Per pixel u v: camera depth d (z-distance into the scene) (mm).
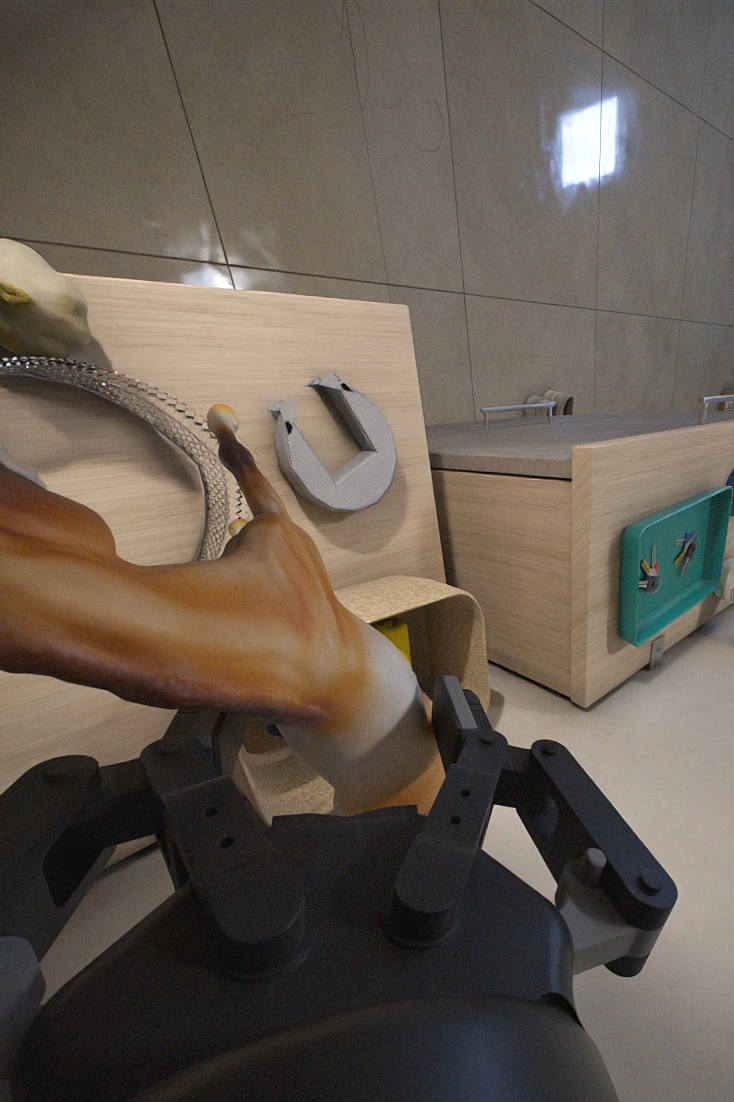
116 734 334
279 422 338
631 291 1719
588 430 733
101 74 730
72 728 315
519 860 357
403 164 1065
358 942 79
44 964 307
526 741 480
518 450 507
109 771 106
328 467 380
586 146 1390
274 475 354
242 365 319
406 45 998
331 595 141
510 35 1140
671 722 495
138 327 278
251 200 901
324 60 912
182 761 107
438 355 1269
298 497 371
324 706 133
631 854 108
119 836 105
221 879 76
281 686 115
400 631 423
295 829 97
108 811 101
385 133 1021
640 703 528
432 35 1026
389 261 1108
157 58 765
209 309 298
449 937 83
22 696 293
